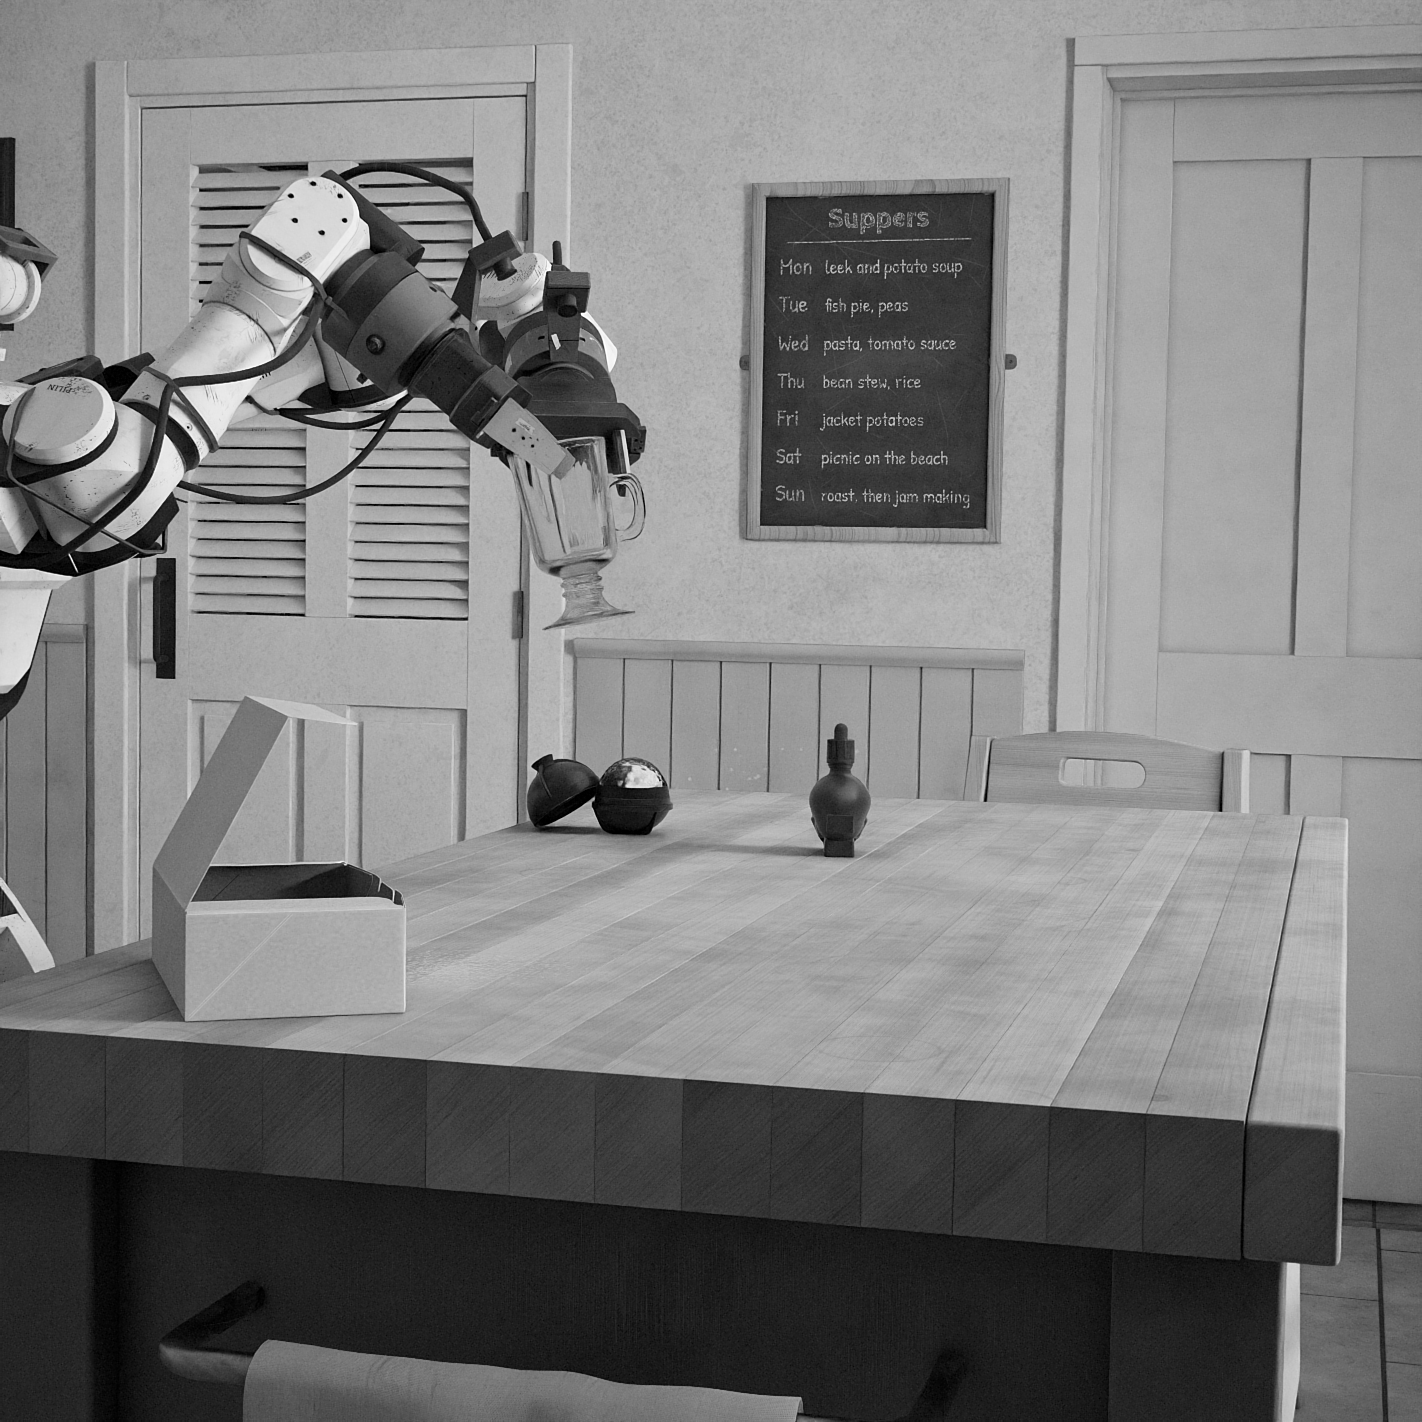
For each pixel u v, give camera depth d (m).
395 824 4.703
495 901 1.745
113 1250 1.315
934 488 4.380
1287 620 4.408
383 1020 1.295
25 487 1.674
